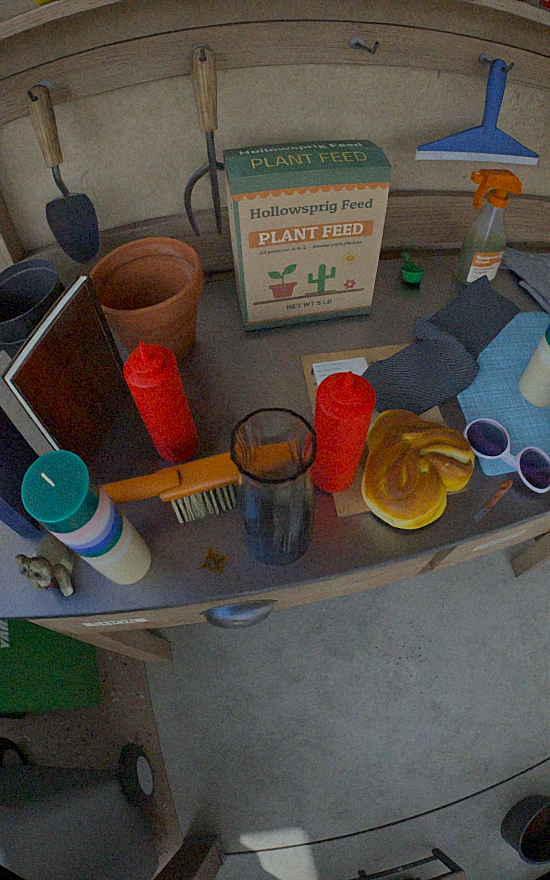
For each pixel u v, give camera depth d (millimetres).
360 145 530
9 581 497
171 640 1260
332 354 673
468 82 568
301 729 1114
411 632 1262
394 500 506
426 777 1003
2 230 584
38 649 804
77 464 364
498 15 451
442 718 1106
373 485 523
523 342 692
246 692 1178
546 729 1035
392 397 627
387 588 1340
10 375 406
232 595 502
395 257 844
